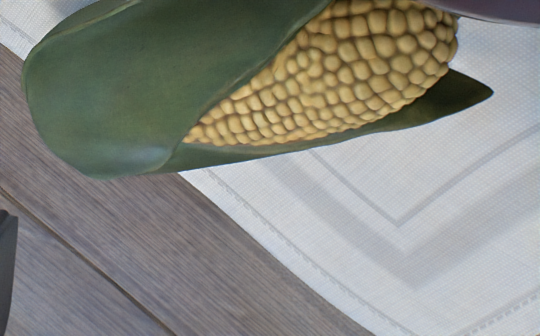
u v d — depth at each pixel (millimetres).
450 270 335
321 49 243
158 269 415
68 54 293
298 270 371
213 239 387
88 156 293
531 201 303
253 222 367
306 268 368
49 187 418
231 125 260
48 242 443
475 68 284
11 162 420
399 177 322
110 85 277
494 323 339
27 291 476
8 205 441
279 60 248
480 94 258
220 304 409
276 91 250
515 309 331
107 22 286
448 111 255
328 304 377
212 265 396
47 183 417
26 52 371
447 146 305
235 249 384
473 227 320
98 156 290
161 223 396
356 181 332
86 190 407
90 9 301
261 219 364
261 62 247
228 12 258
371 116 251
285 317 394
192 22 264
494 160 300
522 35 272
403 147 314
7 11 362
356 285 361
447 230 326
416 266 342
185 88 261
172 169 287
